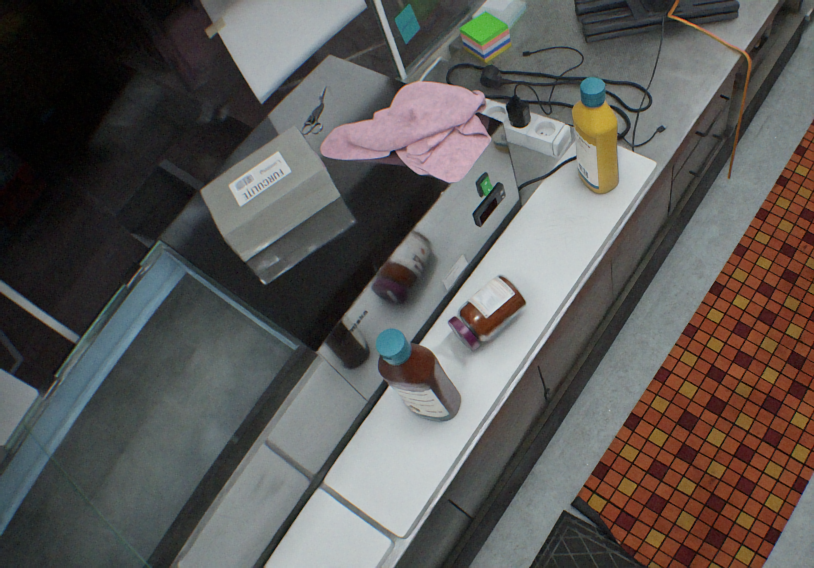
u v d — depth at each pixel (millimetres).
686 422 1833
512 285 1059
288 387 829
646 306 2000
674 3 1341
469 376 1068
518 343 1089
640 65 1385
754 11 1456
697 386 1877
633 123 1312
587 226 1181
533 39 1439
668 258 2068
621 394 1883
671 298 2007
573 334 1623
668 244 2009
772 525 1694
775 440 1796
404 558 979
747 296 1993
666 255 2054
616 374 1910
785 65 2415
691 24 1379
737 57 1387
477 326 1038
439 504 1011
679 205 1973
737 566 1653
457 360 1081
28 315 2590
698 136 1813
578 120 1072
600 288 1647
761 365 1894
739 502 1727
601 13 1446
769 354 1908
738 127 1571
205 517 760
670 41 1416
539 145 1269
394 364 856
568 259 1154
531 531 1726
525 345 1087
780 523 1695
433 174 976
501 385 1058
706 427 1823
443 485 1013
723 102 1889
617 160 1162
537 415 1669
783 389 1859
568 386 1742
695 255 2069
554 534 1716
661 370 1904
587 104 1032
